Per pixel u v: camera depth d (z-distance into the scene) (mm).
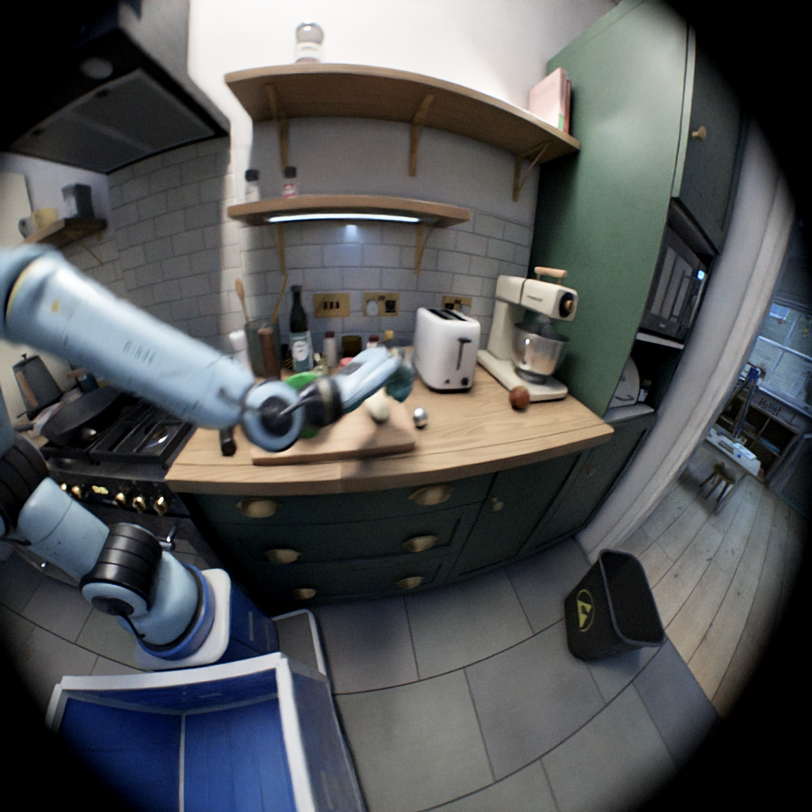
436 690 603
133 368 144
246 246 674
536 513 737
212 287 708
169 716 287
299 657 579
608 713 385
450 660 694
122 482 342
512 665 641
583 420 569
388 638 777
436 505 552
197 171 513
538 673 592
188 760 239
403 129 583
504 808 253
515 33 400
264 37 354
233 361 244
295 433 248
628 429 621
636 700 375
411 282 837
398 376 429
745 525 725
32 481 126
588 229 538
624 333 479
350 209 546
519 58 451
